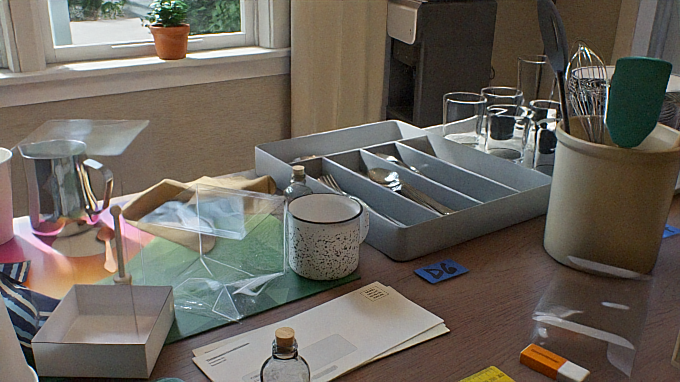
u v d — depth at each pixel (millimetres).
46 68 1760
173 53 1909
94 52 1895
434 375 608
